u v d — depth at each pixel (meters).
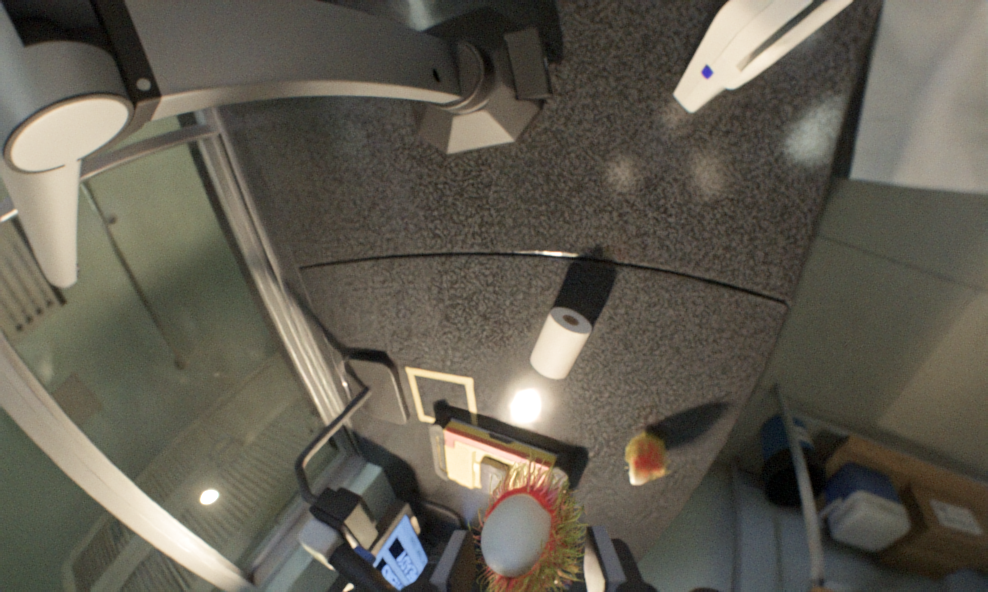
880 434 0.553
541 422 0.409
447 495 0.697
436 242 0.304
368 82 0.096
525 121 0.169
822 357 0.620
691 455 0.307
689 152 0.132
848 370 0.565
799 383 0.732
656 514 0.399
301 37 0.063
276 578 0.621
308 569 0.644
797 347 0.674
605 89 0.130
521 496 0.129
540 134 0.181
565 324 0.265
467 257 0.301
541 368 0.304
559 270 0.262
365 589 0.094
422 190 0.267
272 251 0.432
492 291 0.315
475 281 0.317
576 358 0.317
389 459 0.722
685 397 0.270
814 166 0.081
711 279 0.187
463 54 0.122
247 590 0.563
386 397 0.530
